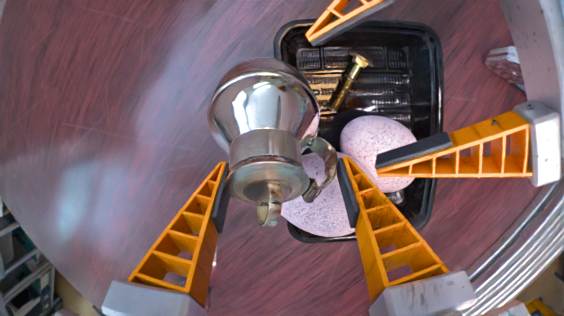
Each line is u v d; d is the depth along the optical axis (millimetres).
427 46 150
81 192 268
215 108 98
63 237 311
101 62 210
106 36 201
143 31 197
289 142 91
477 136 61
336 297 265
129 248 283
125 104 221
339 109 201
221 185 91
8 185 309
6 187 313
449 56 174
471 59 170
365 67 188
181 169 235
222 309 295
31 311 1654
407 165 78
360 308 269
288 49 171
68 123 238
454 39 168
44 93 231
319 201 131
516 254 181
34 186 288
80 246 307
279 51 157
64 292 2029
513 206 205
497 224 214
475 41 164
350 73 176
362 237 73
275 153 84
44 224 315
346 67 190
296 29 155
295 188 91
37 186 286
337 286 259
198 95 211
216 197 86
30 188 293
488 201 208
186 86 210
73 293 1963
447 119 191
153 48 201
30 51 214
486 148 192
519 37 52
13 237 1260
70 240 309
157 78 210
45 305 1691
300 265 253
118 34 199
